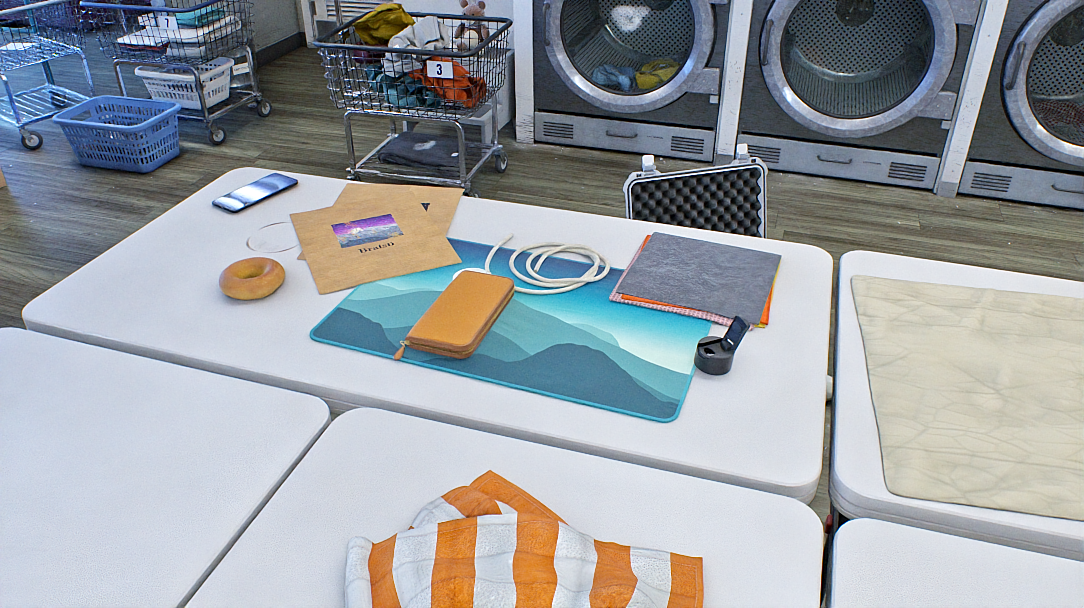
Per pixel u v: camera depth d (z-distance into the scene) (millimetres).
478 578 797
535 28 3777
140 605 818
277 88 4835
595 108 3889
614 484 960
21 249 3205
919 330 1207
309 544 886
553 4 3638
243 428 1044
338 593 832
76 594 828
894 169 3585
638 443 1019
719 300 1269
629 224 1510
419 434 1035
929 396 1079
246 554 874
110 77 5071
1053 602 813
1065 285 1326
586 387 1107
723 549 878
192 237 1478
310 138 4159
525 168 3823
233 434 1035
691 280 1319
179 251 1435
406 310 1266
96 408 1077
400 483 963
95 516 918
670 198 2643
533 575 803
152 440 1025
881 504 941
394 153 3472
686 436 1029
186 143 4122
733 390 1105
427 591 787
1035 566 851
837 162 3611
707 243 1430
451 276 1351
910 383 1103
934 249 3165
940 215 3410
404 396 1098
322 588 837
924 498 933
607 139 3939
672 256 1391
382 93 3200
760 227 2754
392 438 1028
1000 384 1100
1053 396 1077
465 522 864
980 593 824
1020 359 1144
